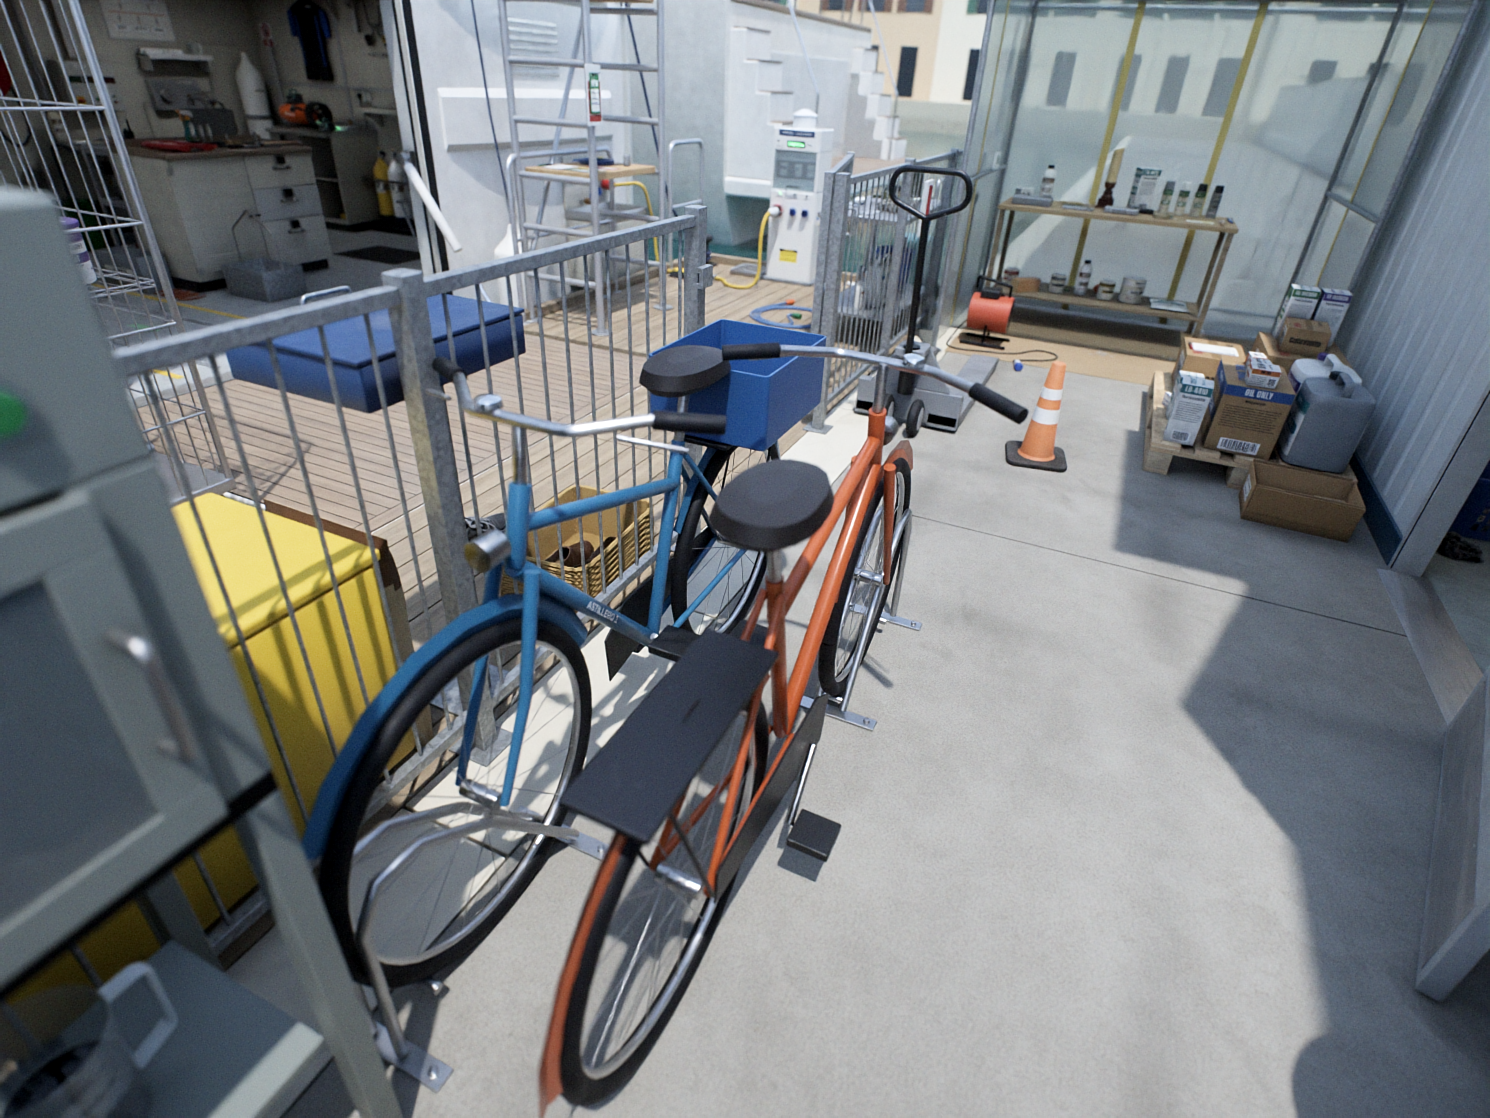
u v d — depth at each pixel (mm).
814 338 2096
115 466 617
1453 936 1466
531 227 4954
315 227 6094
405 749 1788
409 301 1384
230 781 786
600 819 934
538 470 3333
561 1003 972
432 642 1212
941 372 1544
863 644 2119
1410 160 3753
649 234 2043
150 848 710
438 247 5088
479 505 3044
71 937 680
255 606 1385
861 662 2301
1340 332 4379
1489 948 1412
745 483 1195
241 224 5580
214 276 5504
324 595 1475
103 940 1250
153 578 666
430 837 1253
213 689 743
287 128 7483
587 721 1690
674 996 1424
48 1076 944
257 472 3196
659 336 5118
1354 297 4292
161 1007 1005
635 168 5066
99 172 2217
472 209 5274
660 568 1861
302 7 7269
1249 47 5020
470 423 3734
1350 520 3055
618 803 955
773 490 1174
